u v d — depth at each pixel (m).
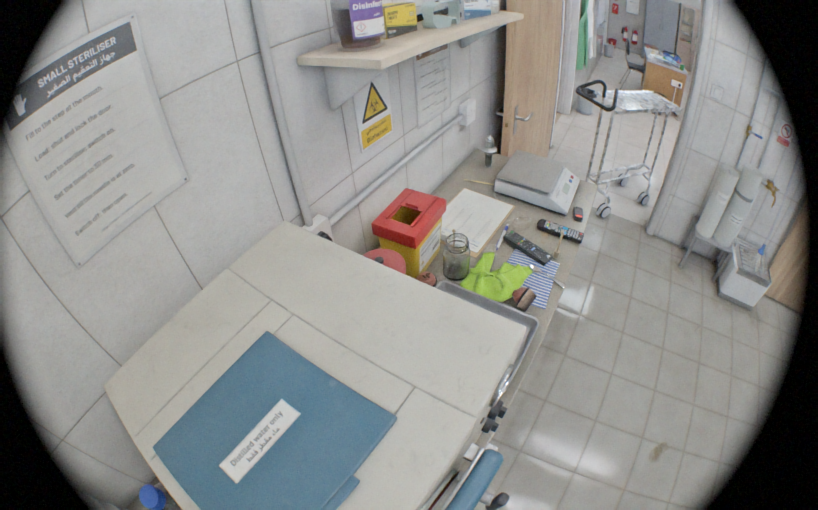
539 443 1.421
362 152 0.977
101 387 0.487
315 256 0.632
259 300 0.564
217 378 0.456
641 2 6.317
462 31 0.764
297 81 0.704
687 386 1.440
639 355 1.666
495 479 1.322
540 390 1.631
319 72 0.744
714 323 1.686
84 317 0.443
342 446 0.374
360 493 0.337
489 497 0.470
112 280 0.486
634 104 2.065
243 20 0.533
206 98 0.544
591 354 1.734
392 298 0.551
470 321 0.508
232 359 0.481
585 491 1.186
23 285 0.325
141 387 0.435
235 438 0.378
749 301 1.639
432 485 0.341
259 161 0.702
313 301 0.557
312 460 0.361
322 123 0.815
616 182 2.839
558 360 1.743
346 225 1.037
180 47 0.457
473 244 1.190
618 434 1.361
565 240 1.173
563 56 3.580
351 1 0.567
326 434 0.386
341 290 0.570
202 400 0.418
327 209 0.942
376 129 0.992
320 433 0.387
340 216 0.966
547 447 1.398
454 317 0.516
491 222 1.264
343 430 0.390
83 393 0.448
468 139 1.569
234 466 0.348
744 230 1.766
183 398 0.428
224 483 0.330
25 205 0.309
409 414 0.411
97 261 0.452
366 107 0.921
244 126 0.639
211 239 0.661
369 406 0.413
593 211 2.618
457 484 0.394
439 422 0.400
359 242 1.122
